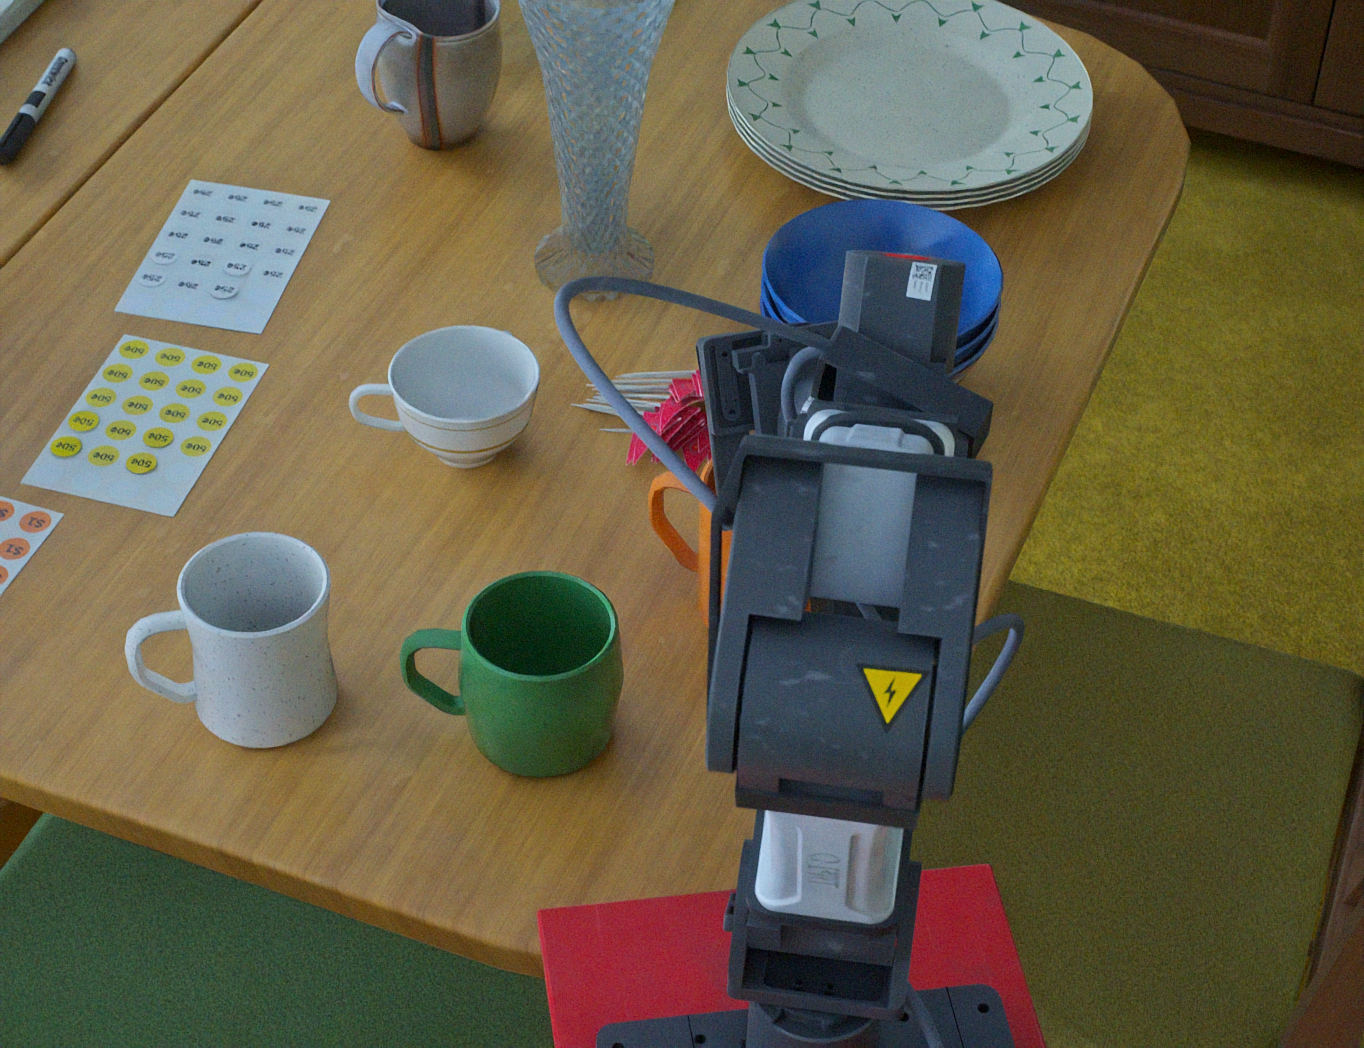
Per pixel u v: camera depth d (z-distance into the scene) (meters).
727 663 0.974
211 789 1.468
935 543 0.985
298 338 1.753
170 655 1.541
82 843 1.818
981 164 1.869
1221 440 2.872
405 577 1.594
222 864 1.447
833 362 1.246
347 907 1.428
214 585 1.489
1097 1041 1.726
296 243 1.826
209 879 1.799
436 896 1.419
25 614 1.562
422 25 1.913
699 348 1.382
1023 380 1.745
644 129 1.938
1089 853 1.839
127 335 1.749
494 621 1.493
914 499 0.991
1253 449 2.862
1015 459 1.688
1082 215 1.878
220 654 1.442
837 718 0.970
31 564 1.592
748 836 1.456
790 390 1.263
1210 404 2.915
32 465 1.655
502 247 1.831
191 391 1.710
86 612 1.564
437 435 1.621
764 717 0.973
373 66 1.821
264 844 1.441
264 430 1.686
